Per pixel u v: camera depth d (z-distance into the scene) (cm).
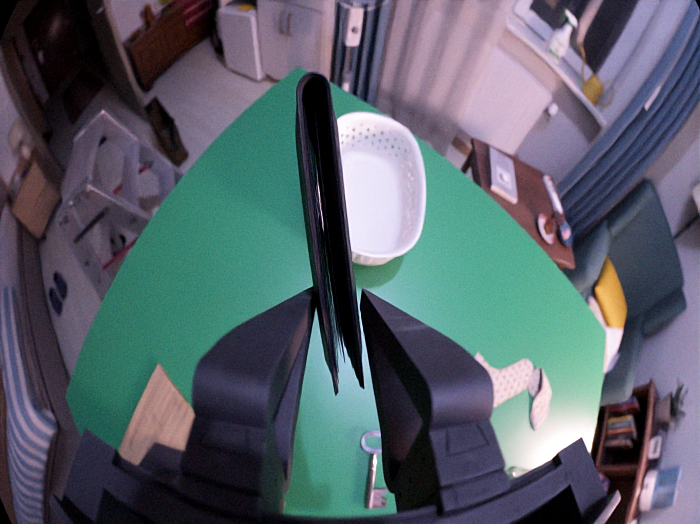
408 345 7.2
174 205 50.6
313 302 11.5
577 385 50.4
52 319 82.2
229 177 55.0
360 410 43.4
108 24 65.9
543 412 46.4
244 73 167.6
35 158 61.9
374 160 61.7
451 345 7.2
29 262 66.8
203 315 44.2
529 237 63.2
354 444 41.2
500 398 46.9
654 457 35.7
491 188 86.3
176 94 160.1
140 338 39.7
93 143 50.3
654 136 45.0
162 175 101.1
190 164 138.5
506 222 63.2
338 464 39.6
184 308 43.8
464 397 5.4
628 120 54.5
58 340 80.4
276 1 112.2
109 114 59.1
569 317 57.0
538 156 135.0
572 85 83.5
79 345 86.4
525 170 96.2
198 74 170.8
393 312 9.7
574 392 49.6
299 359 9.6
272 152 58.9
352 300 10.1
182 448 34.2
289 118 63.5
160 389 36.8
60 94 159.3
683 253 56.4
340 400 43.5
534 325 54.2
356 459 40.3
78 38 160.7
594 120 89.9
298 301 9.8
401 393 9.2
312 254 10.1
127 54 125.5
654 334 75.6
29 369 36.8
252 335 6.7
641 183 71.6
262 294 47.6
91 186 46.1
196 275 46.4
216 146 57.6
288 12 115.8
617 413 77.8
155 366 38.8
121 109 150.4
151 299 42.8
